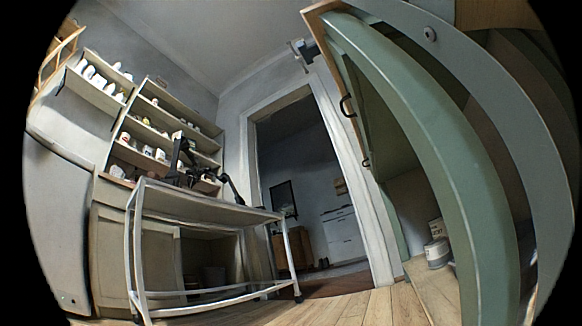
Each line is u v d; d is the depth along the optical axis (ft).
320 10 0.955
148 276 1.962
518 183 0.897
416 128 0.478
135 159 3.414
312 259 9.950
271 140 14.608
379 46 0.614
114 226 1.740
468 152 0.340
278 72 7.409
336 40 0.961
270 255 4.920
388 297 2.239
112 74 2.582
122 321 0.852
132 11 2.738
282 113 12.178
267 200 13.352
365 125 1.713
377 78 0.637
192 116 6.037
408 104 0.475
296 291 3.423
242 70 8.396
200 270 3.844
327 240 9.473
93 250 1.094
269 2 5.338
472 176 0.317
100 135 2.561
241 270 4.448
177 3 3.808
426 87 0.460
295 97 6.640
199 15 4.855
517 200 0.922
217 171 6.463
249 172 5.805
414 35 0.299
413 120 0.476
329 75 5.880
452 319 0.484
